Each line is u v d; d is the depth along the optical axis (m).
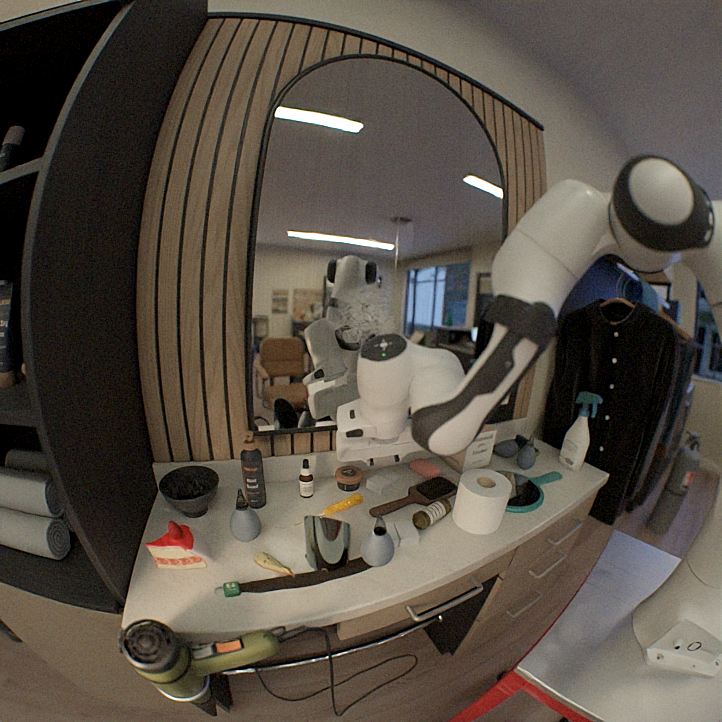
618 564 0.336
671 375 0.577
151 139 0.375
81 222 0.234
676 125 0.687
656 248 0.178
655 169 0.138
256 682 0.560
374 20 0.492
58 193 0.164
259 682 0.564
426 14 0.533
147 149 0.374
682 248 0.157
